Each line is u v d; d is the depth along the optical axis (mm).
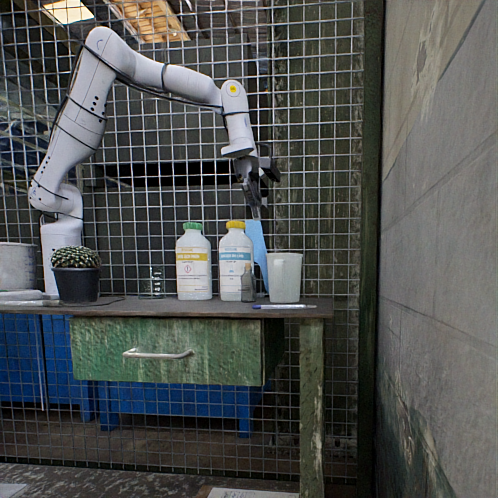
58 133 750
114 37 694
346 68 1324
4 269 790
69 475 952
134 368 593
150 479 934
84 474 957
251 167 794
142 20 10582
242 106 779
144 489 890
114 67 715
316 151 1369
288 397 1495
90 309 586
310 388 562
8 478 938
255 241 841
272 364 662
